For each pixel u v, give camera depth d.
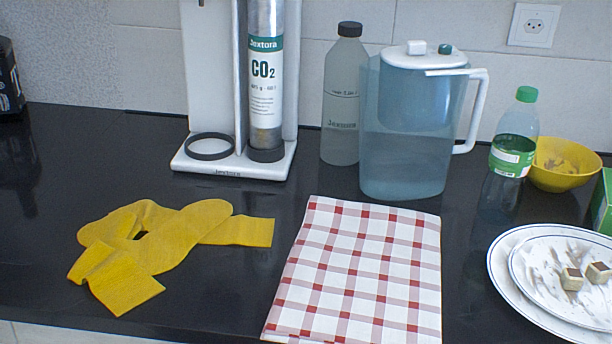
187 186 1.016
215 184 1.025
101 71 1.246
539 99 1.141
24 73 1.274
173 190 1.003
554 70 1.107
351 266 0.833
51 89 1.286
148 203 0.928
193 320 0.738
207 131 1.134
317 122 1.232
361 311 0.754
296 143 1.136
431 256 0.862
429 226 0.909
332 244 0.876
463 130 1.197
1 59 1.133
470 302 0.785
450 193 1.027
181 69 1.209
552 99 1.137
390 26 1.104
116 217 0.892
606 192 0.913
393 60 0.880
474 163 1.126
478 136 1.199
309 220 0.925
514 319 0.760
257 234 0.896
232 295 0.780
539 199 1.020
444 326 0.744
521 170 0.882
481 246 0.895
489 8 1.063
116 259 0.807
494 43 1.095
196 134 1.112
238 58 0.968
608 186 0.929
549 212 0.985
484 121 1.180
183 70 1.210
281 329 0.721
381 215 0.921
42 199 0.964
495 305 0.781
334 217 0.929
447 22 1.086
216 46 1.039
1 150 1.104
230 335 0.721
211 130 1.131
